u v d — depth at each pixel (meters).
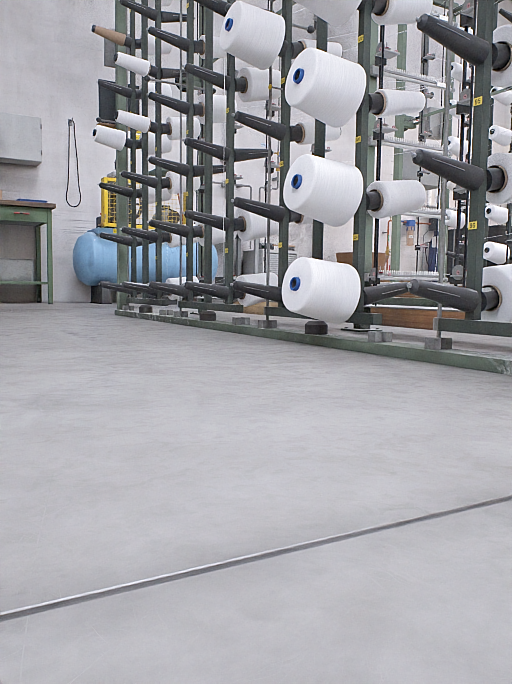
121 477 0.556
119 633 0.306
